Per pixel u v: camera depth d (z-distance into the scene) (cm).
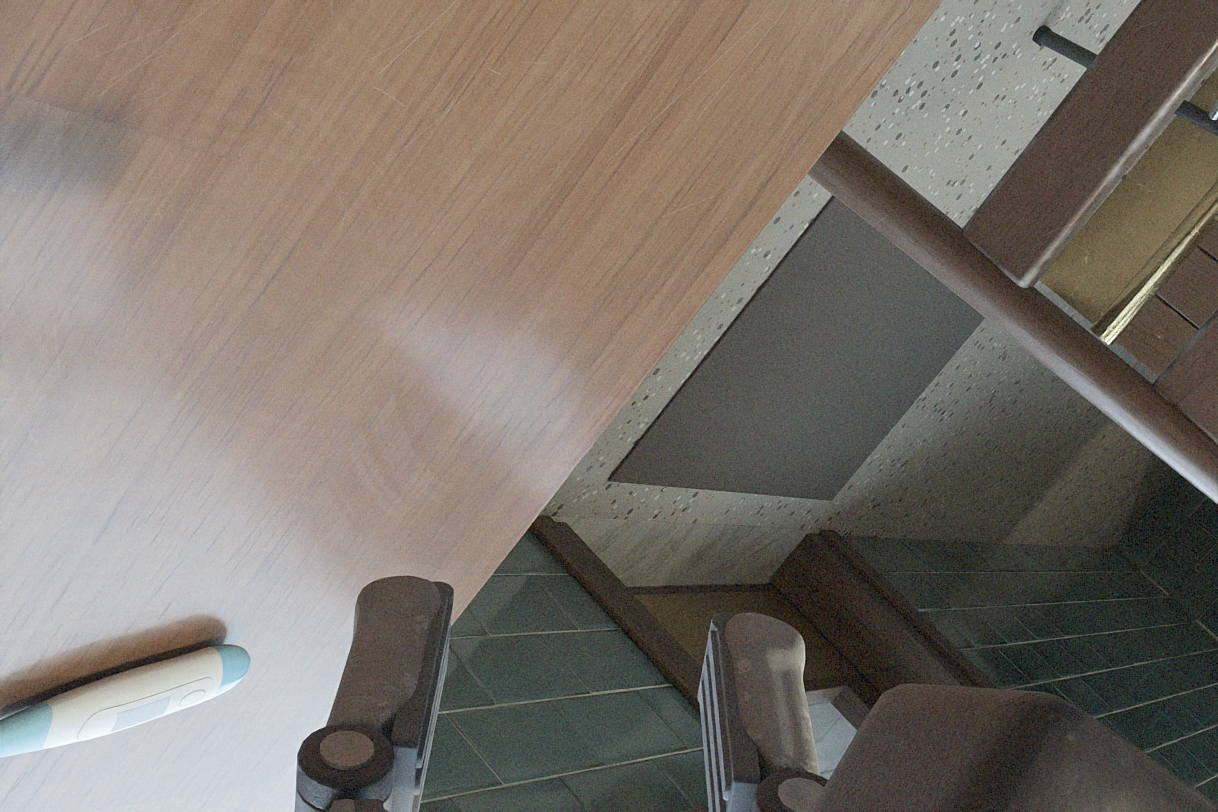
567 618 221.9
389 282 42.6
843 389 284.3
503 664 199.8
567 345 50.6
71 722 44.4
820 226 238.2
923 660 308.9
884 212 98.6
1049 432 385.1
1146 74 92.4
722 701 24.2
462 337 46.5
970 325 304.0
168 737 50.5
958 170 257.6
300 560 48.7
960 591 357.9
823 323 261.0
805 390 273.8
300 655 52.5
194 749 52.0
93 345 37.0
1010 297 95.6
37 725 43.8
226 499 44.3
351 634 53.8
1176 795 9.9
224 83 34.4
